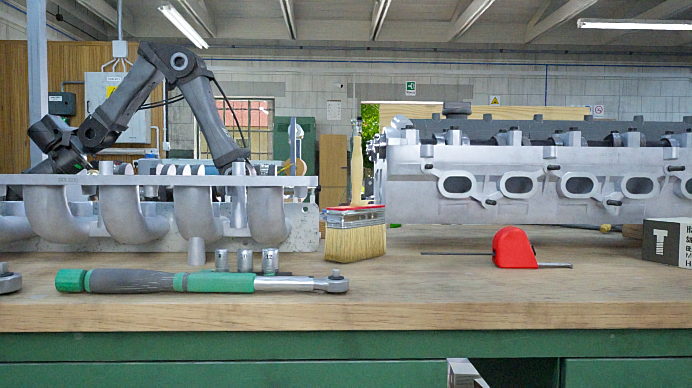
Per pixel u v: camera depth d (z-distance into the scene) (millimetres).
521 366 587
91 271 457
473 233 956
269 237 609
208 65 6879
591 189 702
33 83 2700
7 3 4611
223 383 470
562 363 489
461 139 719
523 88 7068
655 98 7150
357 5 6607
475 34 7019
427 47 6981
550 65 7065
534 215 718
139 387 467
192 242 604
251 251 525
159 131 4299
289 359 476
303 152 6492
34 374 462
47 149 1007
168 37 6835
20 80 4232
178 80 978
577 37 7078
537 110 1435
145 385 467
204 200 583
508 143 712
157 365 466
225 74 6894
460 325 444
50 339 460
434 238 878
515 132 703
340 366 473
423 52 6982
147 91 1018
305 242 717
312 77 6944
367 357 473
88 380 464
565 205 715
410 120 822
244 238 713
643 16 6145
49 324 430
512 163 695
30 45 2689
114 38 6807
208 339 466
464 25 6201
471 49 6937
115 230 590
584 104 7113
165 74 967
